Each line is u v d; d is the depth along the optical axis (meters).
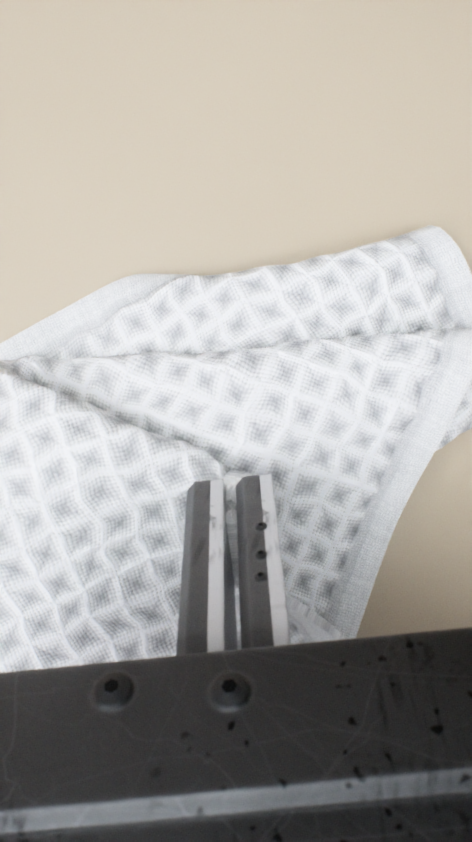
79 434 0.173
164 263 0.207
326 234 0.210
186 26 0.214
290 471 0.188
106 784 0.096
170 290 0.194
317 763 0.095
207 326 0.193
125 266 0.206
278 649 0.110
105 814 0.094
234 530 0.162
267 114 0.212
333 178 0.211
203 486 0.168
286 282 0.191
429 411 0.186
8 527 0.173
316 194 0.211
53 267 0.205
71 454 0.172
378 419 0.186
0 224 0.206
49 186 0.207
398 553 0.202
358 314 0.196
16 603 0.175
